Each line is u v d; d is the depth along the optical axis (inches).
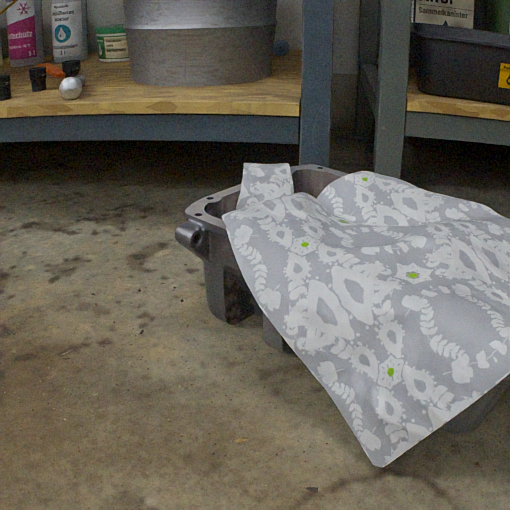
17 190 40.43
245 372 22.19
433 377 15.82
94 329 24.68
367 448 17.35
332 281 18.33
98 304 26.52
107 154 47.68
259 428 19.40
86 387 21.18
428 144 50.97
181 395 20.94
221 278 23.54
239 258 20.18
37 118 31.03
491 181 42.36
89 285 28.09
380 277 17.95
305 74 28.13
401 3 28.57
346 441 18.75
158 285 28.14
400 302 17.02
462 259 19.02
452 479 16.89
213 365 22.57
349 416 17.82
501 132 31.20
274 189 25.84
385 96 31.11
